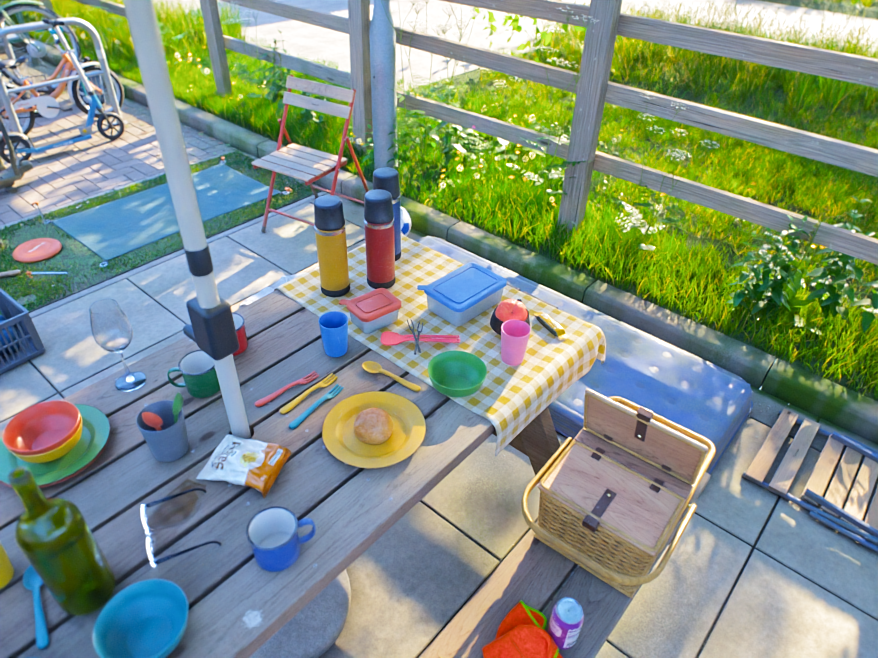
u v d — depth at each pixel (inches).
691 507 55.48
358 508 48.85
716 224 138.87
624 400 65.07
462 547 79.40
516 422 58.94
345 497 49.63
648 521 52.77
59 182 159.25
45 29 181.04
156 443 50.00
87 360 105.41
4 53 252.85
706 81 230.06
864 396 98.34
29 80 209.47
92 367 104.07
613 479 56.23
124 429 54.56
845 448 94.66
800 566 78.54
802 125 196.61
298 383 59.40
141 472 50.92
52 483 48.88
